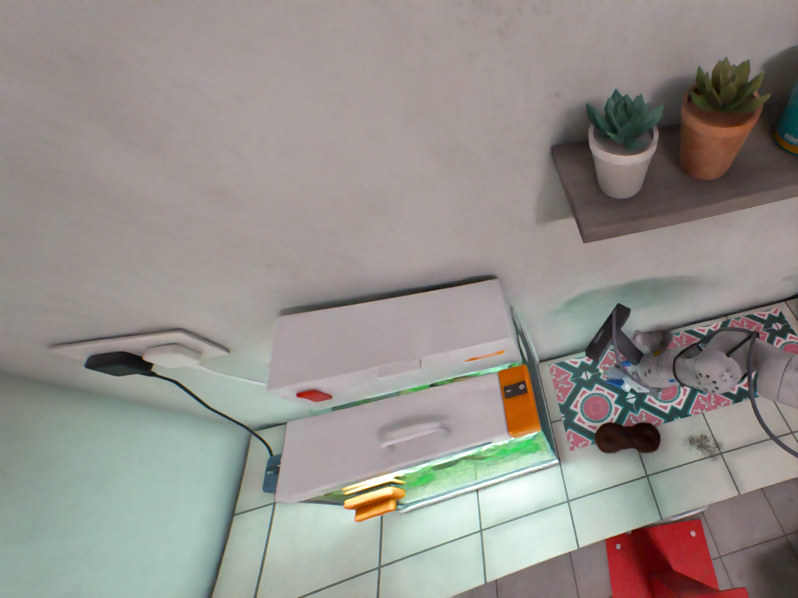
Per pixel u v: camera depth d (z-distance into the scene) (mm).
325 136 422
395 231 535
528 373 610
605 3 391
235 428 866
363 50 373
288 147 424
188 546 739
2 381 606
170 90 376
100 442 668
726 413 926
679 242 735
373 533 784
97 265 497
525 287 716
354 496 596
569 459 860
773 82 515
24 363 601
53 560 603
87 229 462
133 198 442
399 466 529
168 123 394
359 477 521
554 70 422
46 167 412
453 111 428
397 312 580
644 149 389
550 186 539
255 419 866
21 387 618
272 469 771
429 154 459
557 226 607
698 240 748
